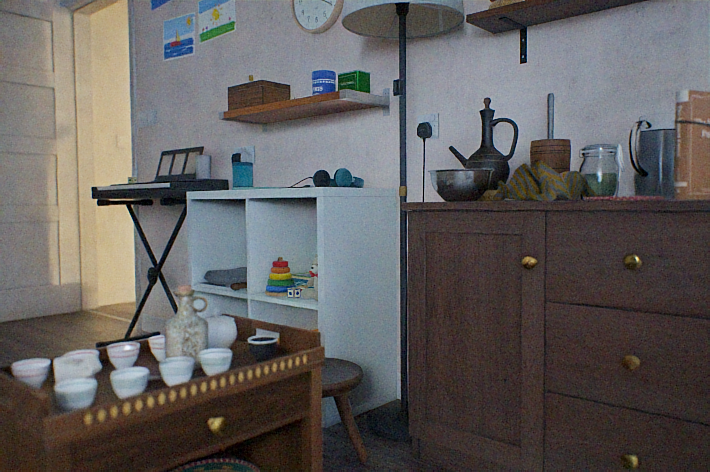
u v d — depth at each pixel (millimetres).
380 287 2088
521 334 1424
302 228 2319
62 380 1052
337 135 2347
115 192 2868
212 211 2437
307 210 2336
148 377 1107
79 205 4027
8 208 3659
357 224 1989
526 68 1811
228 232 2499
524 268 1374
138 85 3354
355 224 1982
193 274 2378
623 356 1261
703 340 1160
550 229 1357
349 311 1970
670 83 1549
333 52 2343
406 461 1652
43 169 3825
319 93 2259
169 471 1353
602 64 1661
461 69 1962
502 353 1459
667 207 1182
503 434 1466
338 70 2329
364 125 2252
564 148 1629
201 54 2937
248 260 2133
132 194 2757
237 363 1226
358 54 2257
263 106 2282
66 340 3173
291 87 2513
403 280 1877
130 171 4418
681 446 1193
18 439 943
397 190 2159
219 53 2838
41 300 3821
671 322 1196
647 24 1580
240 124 2753
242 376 1089
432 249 1585
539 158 1645
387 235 2110
